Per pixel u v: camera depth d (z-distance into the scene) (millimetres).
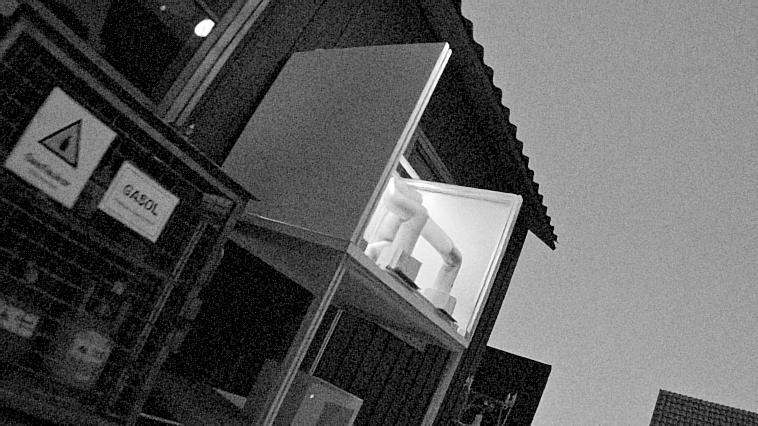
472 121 3616
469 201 2528
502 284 4657
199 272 1352
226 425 1391
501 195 2411
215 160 1886
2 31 1086
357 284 1755
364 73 1713
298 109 1794
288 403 1607
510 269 4790
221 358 2046
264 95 2023
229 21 1815
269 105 1914
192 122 1770
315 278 2107
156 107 1636
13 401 916
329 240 1382
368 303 2098
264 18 1953
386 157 1436
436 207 2611
